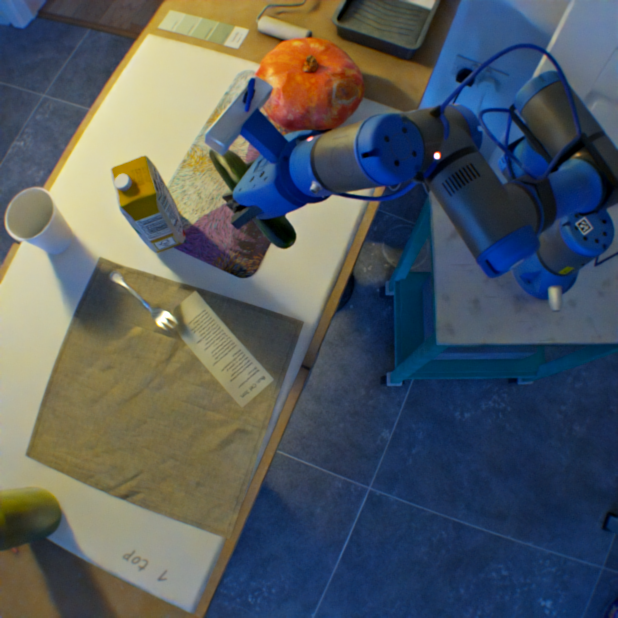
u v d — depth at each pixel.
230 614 1.479
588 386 1.640
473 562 1.514
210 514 0.804
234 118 0.564
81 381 0.853
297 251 0.907
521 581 1.494
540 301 0.980
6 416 0.839
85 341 0.870
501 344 0.970
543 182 0.526
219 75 0.994
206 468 0.821
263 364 0.861
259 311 0.881
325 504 1.563
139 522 0.801
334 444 1.607
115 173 0.732
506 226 0.496
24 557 0.782
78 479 0.815
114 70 1.936
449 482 1.575
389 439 1.609
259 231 0.914
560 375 1.650
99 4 2.029
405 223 1.774
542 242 0.890
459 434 1.610
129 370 0.858
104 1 2.032
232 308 0.883
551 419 1.617
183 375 0.857
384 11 1.000
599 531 1.525
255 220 0.720
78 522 0.799
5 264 0.905
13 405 0.844
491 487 1.569
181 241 0.886
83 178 0.943
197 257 0.903
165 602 0.769
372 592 1.496
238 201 0.653
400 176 0.475
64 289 0.893
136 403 0.845
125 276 0.896
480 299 0.981
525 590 1.486
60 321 0.879
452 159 0.515
